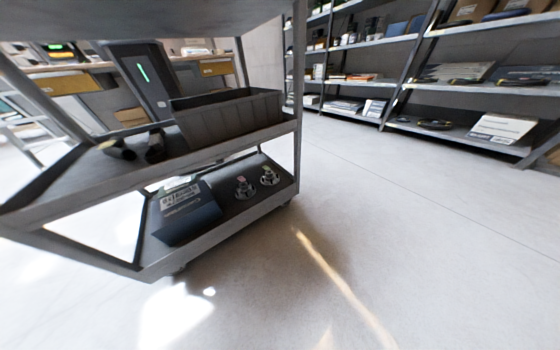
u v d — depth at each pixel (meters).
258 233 0.792
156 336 0.515
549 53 0.952
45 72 1.056
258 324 0.515
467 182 0.948
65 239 0.328
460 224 0.733
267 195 0.734
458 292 0.534
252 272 0.646
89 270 0.718
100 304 0.604
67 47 1.294
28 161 1.912
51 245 0.306
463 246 0.653
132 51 0.750
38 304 0.624
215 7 0.323
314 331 0.490
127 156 0.443
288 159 1.362
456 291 0.537
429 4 1.258
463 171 1.033
